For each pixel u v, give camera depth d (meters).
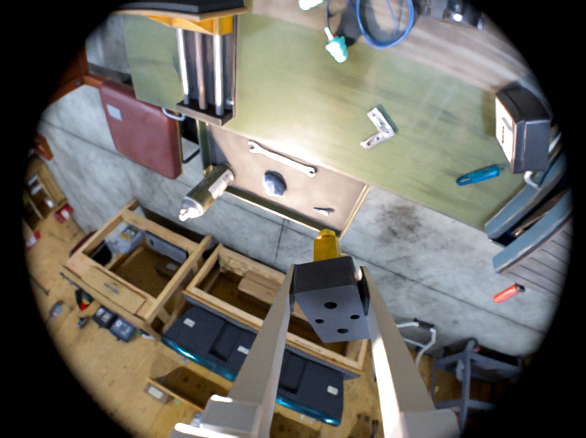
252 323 1.780
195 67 0.468
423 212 1.167
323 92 0.423
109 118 0.900
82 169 2.273
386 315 0.118
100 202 2.677
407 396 0.078
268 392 0.087
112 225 2.030
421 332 2.002
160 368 1.819
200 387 1.796
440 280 1.459
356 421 1.817
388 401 0.085
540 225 0.326
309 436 1.701
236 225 1.874
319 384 1.641
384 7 0.302
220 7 0.277
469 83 0.327
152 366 1.814
